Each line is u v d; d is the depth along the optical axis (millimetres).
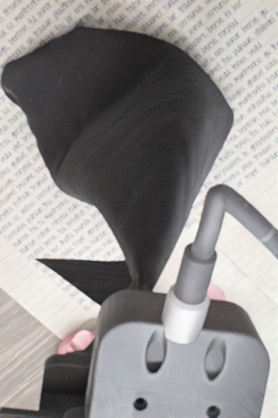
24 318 607
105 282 426
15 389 636
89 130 512
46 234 575
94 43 499
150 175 407
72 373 279
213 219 174
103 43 501
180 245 580
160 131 438
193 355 201
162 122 444
